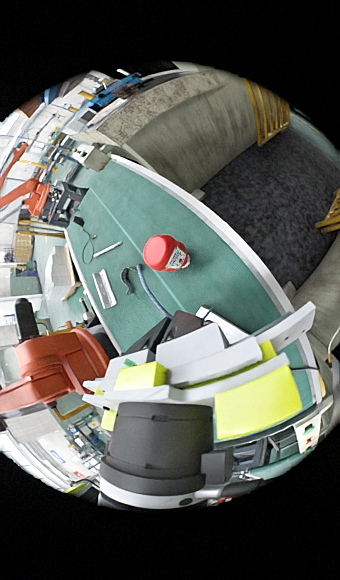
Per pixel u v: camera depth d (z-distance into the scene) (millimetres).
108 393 61
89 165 642
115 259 526
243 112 296
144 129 416
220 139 609
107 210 549
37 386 291
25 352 339
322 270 501
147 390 52
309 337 359
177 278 401
